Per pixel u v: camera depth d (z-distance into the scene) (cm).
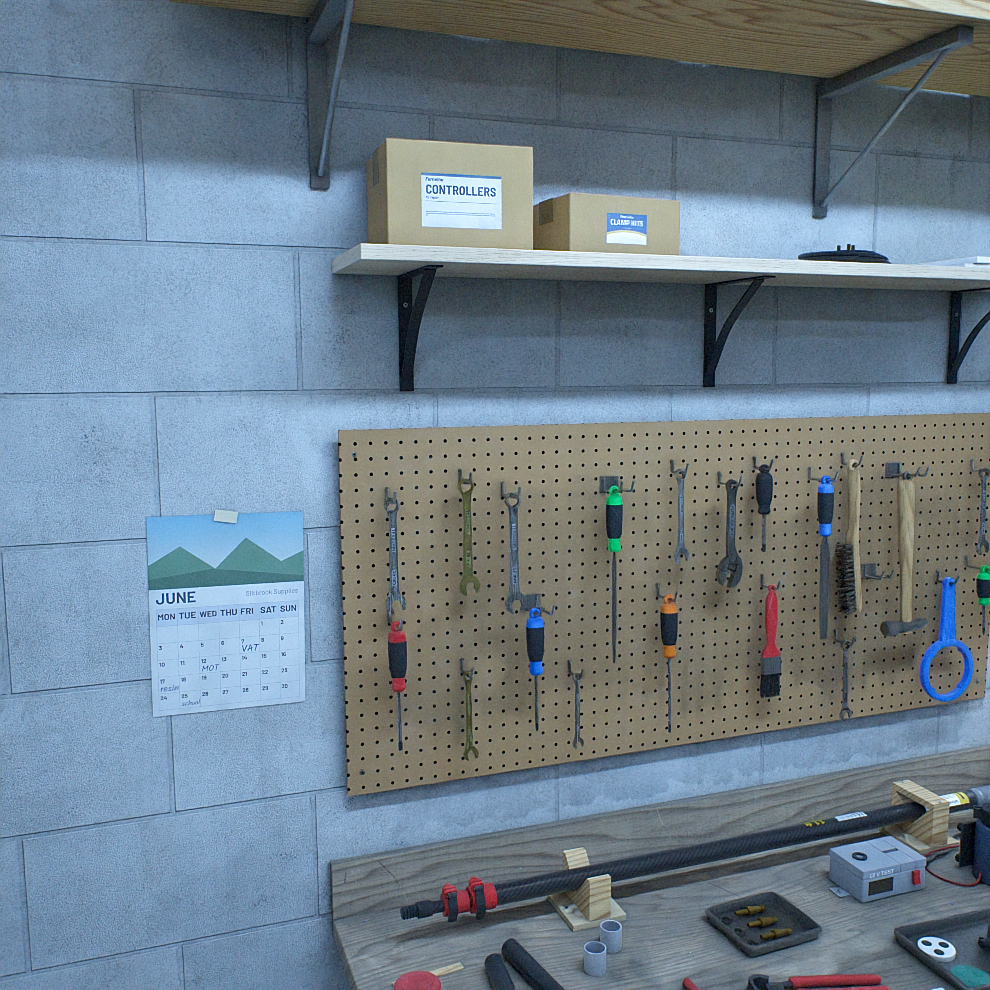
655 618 180.8
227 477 153.7
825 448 189.4
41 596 146.5
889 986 148.0
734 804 192.6
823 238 186.4
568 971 152.2
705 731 187.6
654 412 178.3
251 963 164.5
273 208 151.3
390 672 158.9
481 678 170.2
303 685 161.7
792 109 180.7
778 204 182.1
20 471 143.4
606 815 183.2
